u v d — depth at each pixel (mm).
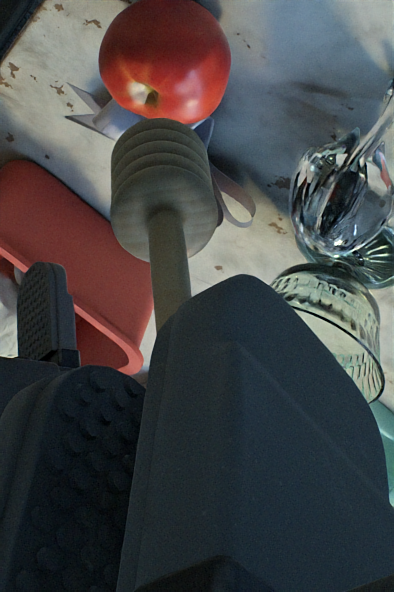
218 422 99
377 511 119
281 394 111
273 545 94
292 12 480
